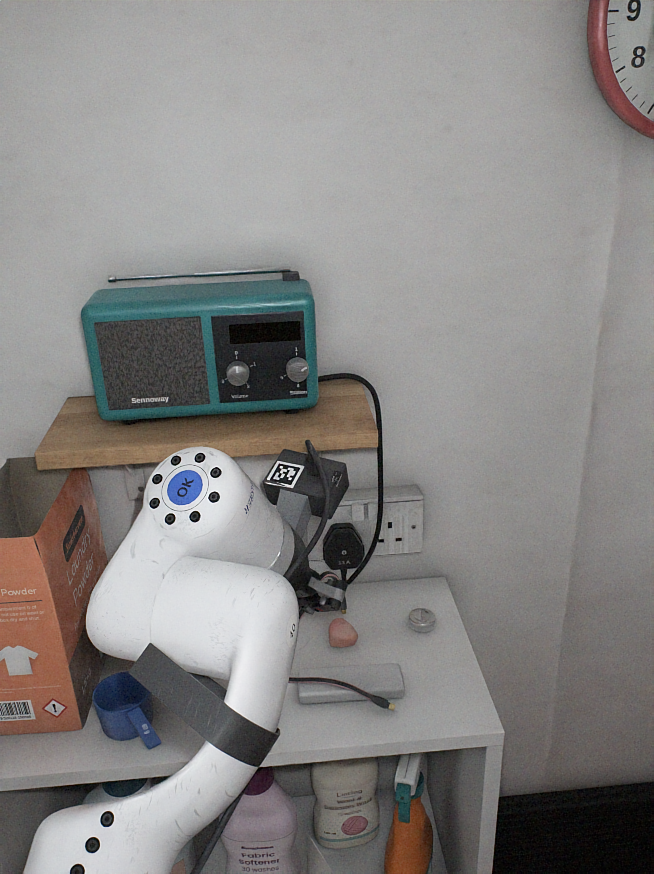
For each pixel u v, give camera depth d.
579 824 1.214
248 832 0.945
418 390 0.909
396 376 0.899
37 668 0.759
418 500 0.934
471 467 0.960
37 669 0.760
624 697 1.154
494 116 0.784
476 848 0.863
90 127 0.758
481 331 0.884
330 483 0.684
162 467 0.529
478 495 0.979
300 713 0.810
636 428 0.956
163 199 0.793
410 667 0.867
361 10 0.733
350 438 0.762
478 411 0.928
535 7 0.745
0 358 0.851
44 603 0.726
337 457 0.939
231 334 0.750
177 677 0.461
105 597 0.492
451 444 0.944
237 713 0.438
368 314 0.864
